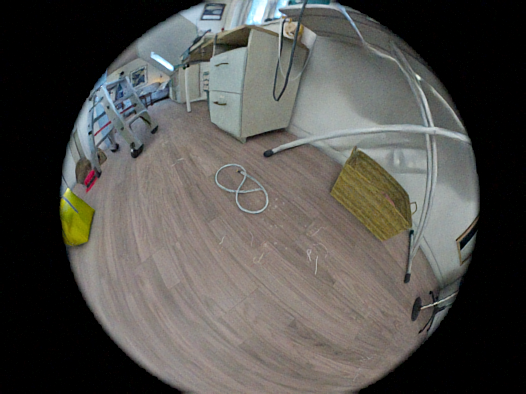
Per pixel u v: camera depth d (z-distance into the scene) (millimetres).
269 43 297
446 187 221
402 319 191
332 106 626
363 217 509
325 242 452
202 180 543
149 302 204
